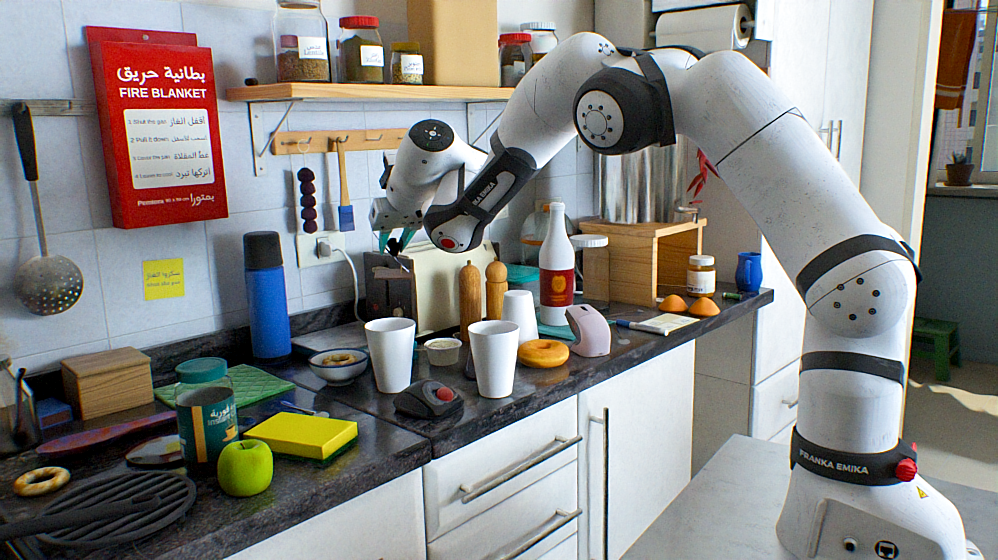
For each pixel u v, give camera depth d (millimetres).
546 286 1690
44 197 1242
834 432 828
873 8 2488
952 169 3936
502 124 1043
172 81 1310
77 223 1284
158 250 1393
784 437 2350
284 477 1011
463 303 1596
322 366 1321
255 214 1530
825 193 781
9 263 1216
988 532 912
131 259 1359
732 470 1085
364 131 1686
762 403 2180
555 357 1415
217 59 1430
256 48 1486
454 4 1581
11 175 1203
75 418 1232
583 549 1522
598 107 851
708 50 1929
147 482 968
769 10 1887
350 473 1020
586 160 2351
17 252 1223
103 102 1252
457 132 1922
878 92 2521
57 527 815
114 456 1087
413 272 1583
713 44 1918
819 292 744
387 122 1751
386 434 1143
